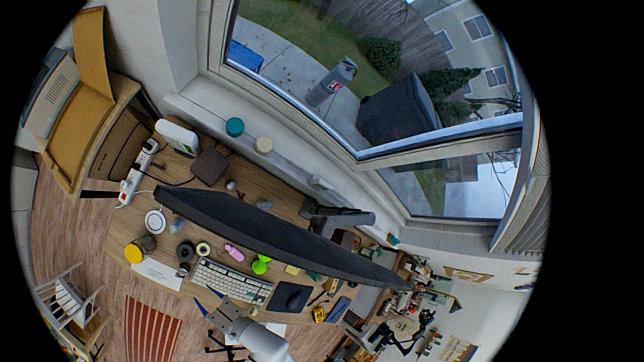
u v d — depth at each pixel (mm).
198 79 373
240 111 428
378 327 938
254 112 445
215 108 398
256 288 584
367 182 576
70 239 533
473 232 334
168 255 481
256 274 618
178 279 485
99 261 713
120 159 480
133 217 430
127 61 219
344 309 814
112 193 452
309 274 675
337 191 558
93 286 605
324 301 761
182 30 173
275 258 122
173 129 351
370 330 893
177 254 468
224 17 173
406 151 316
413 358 783
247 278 577
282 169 475
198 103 377
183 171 522
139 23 96
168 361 798
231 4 143
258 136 448
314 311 708
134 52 183
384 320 832
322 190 509
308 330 1565
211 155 424
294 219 697
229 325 283
